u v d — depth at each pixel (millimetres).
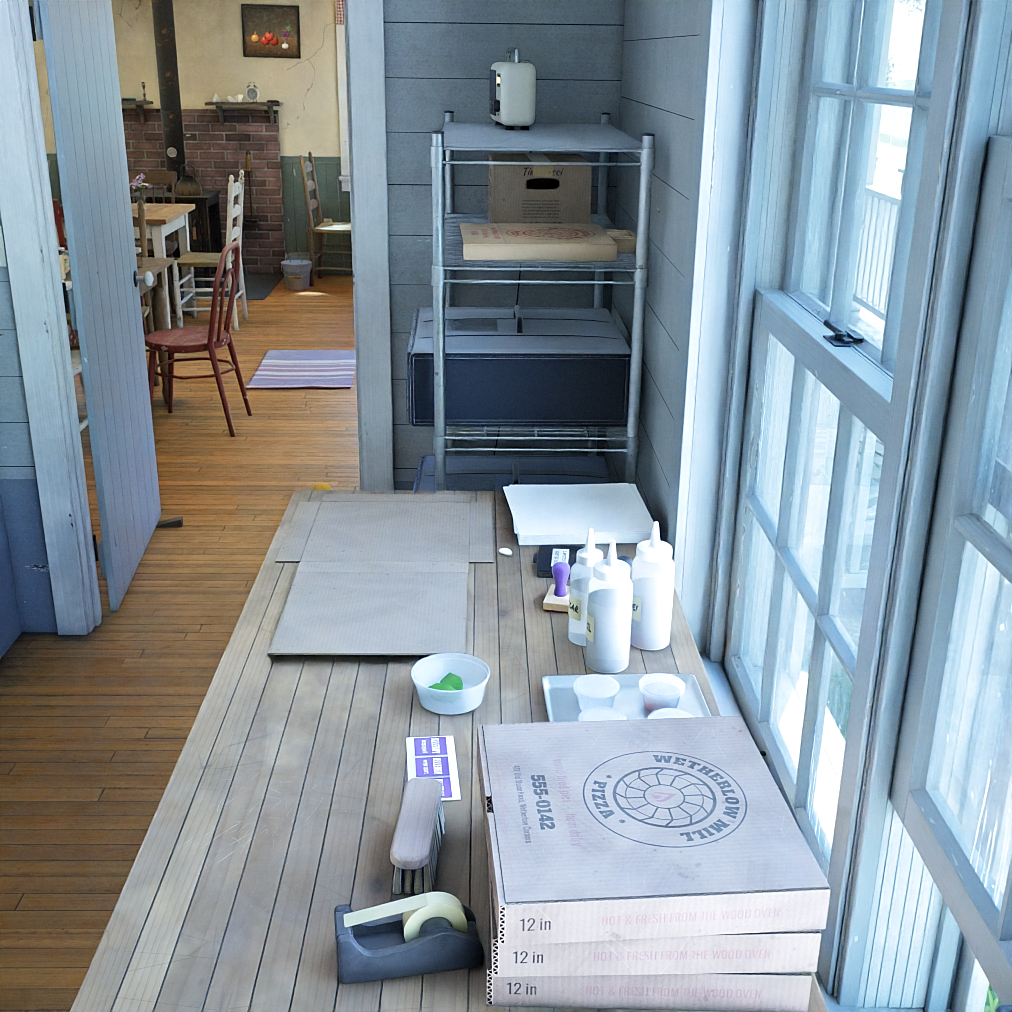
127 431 4114
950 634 1202
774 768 1843
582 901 1110
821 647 1635
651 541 1842
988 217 1073
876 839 1336
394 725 1663
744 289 1973
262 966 1223
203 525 4631
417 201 3315
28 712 3316
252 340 7584
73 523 3624
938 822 1206
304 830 1437
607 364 2616
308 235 9735
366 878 1355
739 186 1951
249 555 4362
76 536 3651
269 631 1928
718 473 2130
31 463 3570
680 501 2145
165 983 1199
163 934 1266
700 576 2201
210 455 5430
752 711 1995
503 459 3156
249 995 1185
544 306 3426
